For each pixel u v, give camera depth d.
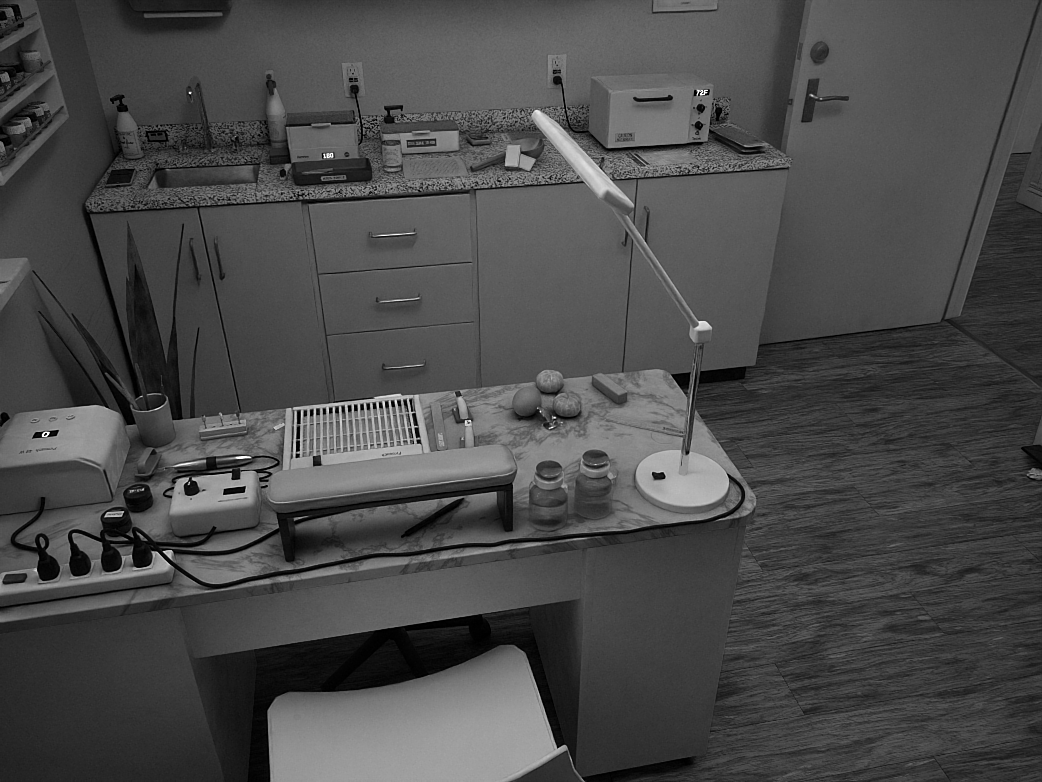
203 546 1.421
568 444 1.670
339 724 1.476
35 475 1.464
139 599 1.320
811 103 3.068
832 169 3.233
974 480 2.808
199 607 1.416
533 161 2.705
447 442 1.676
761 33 3.132
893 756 1.942
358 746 1.445
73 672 1.400
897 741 1.975
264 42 2.816
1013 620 2.291
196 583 1.348
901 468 2.862
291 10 2.783
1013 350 3.556
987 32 3.096
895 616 2.300
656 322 3.057
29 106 2.086
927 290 3.645
